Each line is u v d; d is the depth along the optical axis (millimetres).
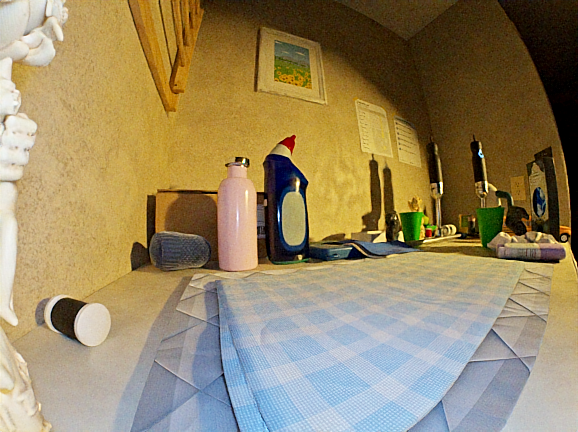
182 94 569
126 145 249
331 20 820
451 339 75
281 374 70
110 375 63
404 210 905
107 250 203
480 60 653
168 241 261
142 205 337
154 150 390
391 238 527
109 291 172
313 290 185
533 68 413
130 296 169
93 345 78
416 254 333
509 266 168
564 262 147
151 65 272
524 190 573
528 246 203
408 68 1034
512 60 494
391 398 51
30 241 82
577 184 622
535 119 476
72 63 98
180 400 57
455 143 918
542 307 75
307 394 59
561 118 664
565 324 54
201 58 590
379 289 174
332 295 168
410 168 940
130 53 196
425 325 97
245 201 313
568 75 634
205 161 597
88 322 79
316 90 744
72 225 136
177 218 366
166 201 358
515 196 618
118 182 235
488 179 752
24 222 77
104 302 143
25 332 63
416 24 912
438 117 1000
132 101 244
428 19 841
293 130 707
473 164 584
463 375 54
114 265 219
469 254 327
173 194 364
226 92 623
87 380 54
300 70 723
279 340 98
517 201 612
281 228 356
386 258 326
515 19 533
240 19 643
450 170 970
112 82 174
